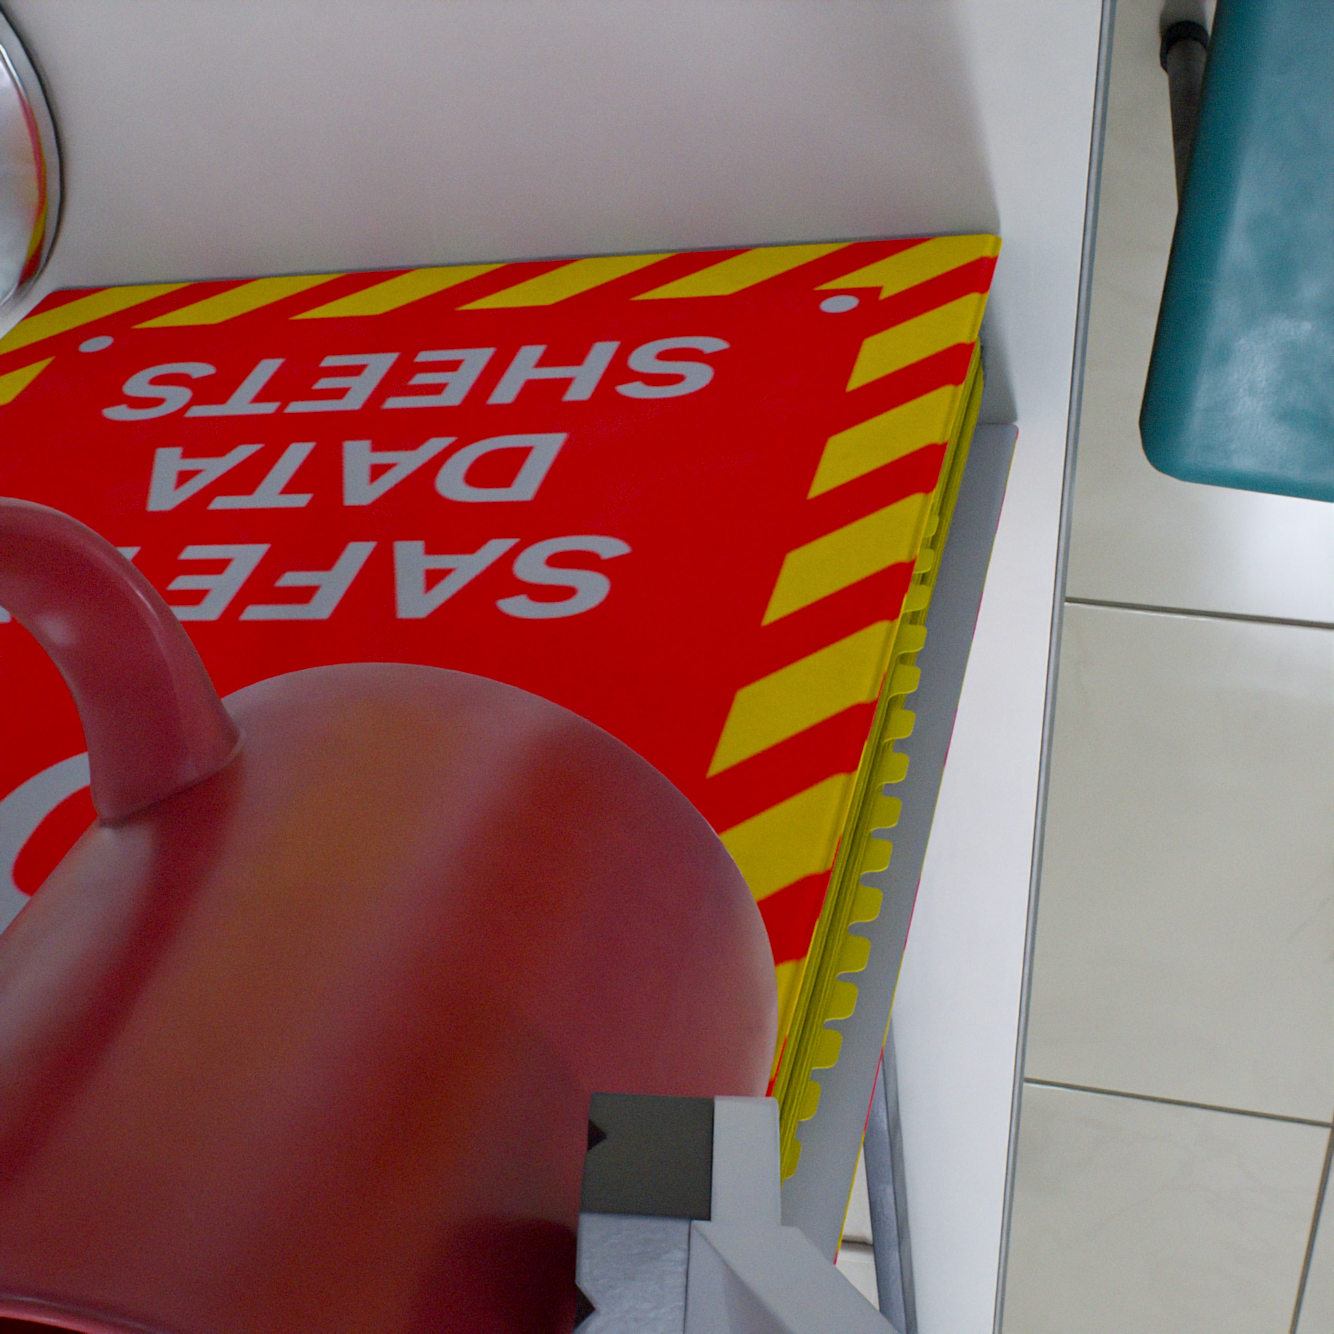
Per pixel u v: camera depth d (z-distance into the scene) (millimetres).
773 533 416
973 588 485
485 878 201
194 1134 163
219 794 210
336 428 488
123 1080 168
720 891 228
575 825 215
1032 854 624
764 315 499
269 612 424
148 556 452
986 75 498
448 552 431
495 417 479
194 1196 158
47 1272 149
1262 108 746
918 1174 711
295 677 233
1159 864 1566
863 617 386
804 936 320
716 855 231
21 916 208
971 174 512
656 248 543
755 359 481
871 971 386
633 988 203
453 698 226
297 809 205
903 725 405
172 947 185
